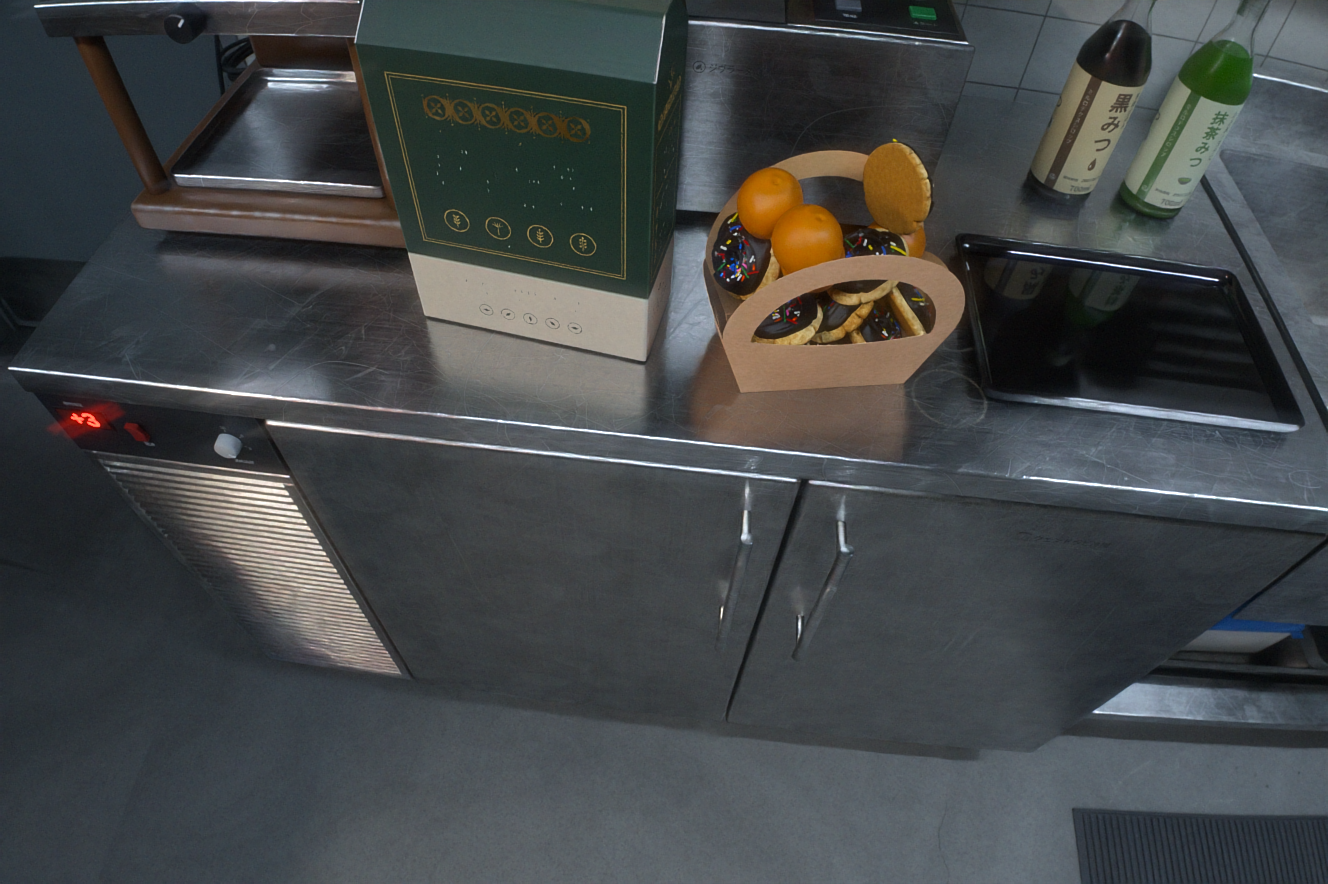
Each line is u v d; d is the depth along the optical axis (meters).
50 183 1.411
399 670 1.182
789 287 0.555
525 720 1.277
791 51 0.649
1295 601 0.803
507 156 0.547
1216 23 0.880
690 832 1.180
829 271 0.542
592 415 0.644
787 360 0.627
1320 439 0.651
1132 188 0.828
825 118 0.694
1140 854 1.157
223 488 0.796
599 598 0.881
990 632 0.840
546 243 0.601
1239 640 1.138
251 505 0.818
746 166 0.742
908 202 0.587
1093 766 1.245
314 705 1.278
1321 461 0.636
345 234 0.733
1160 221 0.832
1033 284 0.750
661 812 1.197
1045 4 0.901
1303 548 0.650
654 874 1.143
